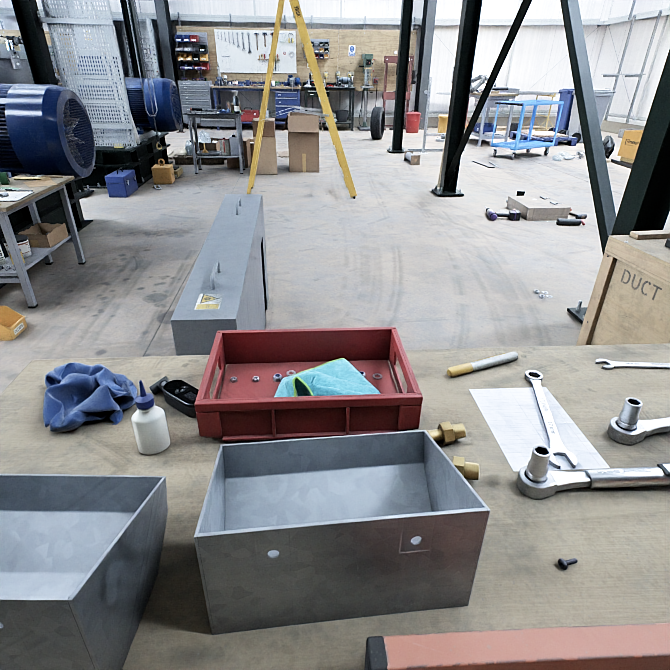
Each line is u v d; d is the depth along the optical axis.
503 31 11.307
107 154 5.510
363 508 0.543
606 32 11.416
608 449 0.648
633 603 0.463
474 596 0.465
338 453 0.555
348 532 0.388
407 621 0.444
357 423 0.653
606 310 1.542
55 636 0.348
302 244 3.901
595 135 2.829
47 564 0.484
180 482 0.589
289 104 10.864
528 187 5.870
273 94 11.620
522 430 0.679
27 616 0.336
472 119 4.537
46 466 0.612
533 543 0.518
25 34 4.567
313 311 2.814
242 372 0.781
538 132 9.577
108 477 0.496
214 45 10.850
